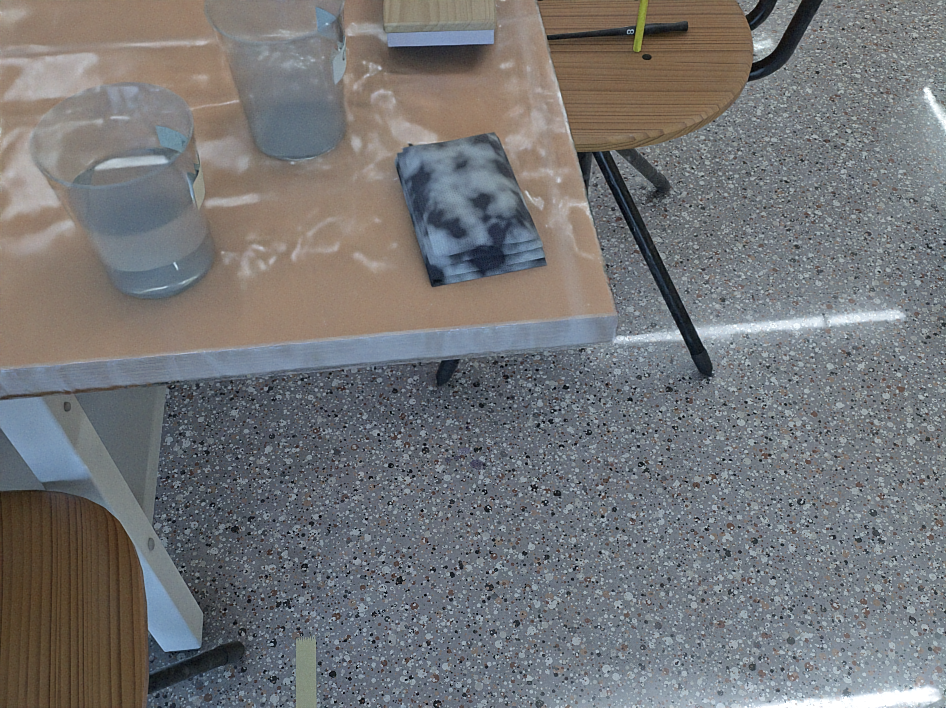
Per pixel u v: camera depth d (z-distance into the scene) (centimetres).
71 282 51.9
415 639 117.8
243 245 53.4
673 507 128.4
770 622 118.8
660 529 126.5
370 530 126.7
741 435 135.1
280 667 115.9
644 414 137.4
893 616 119.2
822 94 180.0
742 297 150.3
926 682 114.3
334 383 141.0
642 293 151.0
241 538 126.1
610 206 162.6
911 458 132.7
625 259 155.3
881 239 157.6
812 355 143.5
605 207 162.5
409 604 120.5
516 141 58.5
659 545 125.1
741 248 156.6
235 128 59.4
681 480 130.9
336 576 122.9
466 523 127.2
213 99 61.1
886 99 179.0
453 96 61.1
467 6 61.5
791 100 179.0
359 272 52.2
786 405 138.1
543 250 52.4
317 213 54.9
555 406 138.3
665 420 136.7
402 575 122.9
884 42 189.5
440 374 138.7
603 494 129.7
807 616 119.3
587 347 144.7
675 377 141.2
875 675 114.8
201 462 133.1
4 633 73.8
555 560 124.0
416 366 142.7
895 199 163.2
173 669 104.3
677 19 117.0
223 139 58.8
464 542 125.6
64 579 76.3
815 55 187.1
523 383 140.8
